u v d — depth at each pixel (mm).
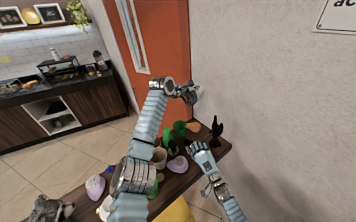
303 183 454
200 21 608
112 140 2300
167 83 436
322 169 388
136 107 2637
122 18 940
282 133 469
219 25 543
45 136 2325
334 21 279
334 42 291
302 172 445
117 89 2402
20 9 1898
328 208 405
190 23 659
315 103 355
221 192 558
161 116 435
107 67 2563
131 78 1279
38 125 2194
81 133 2507
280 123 465
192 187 1593
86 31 2116
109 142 2270
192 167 695
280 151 499
